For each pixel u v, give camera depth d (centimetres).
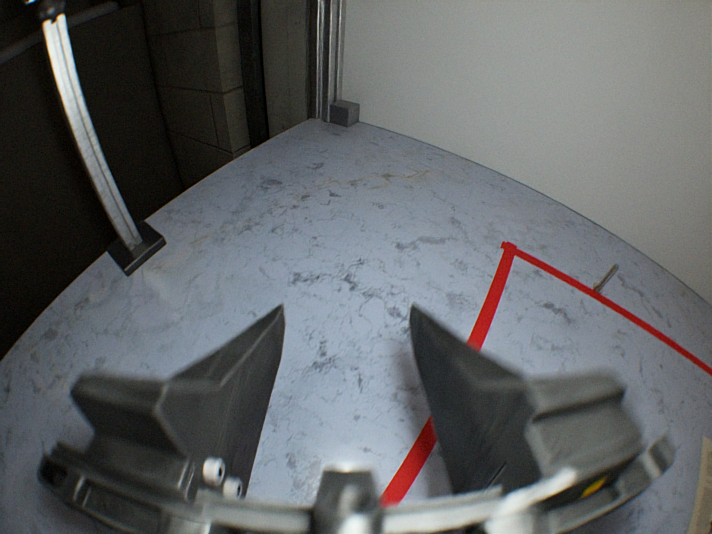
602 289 29.0
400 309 27.2
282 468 17.9
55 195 70.7
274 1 55.8
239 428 7.8
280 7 56.5
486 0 27.6
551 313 27.4
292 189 37.7
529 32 27.7
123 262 27.1
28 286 69.8
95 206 88.3
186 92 80.7
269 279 28.5
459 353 8.6
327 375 22.9
